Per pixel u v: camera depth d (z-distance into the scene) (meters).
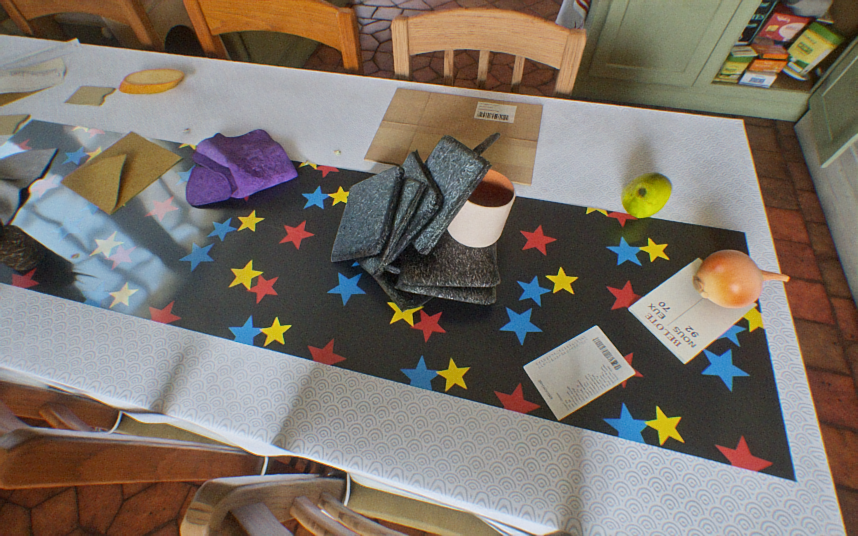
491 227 0.512
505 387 0.489
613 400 0.475
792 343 0.503
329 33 0.866
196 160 0.724
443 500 0.468
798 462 0.433
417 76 2.133
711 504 0.416
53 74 0.905
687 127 0.723
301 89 0.837
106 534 1.079
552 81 2.058
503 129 0.736
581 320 0.531
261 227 0.641
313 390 0.498
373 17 2.488
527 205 0.641
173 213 0.666
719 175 0.658
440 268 0.519
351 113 0.787
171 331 0.550
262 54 1.874
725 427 0.454
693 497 0.420
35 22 1.046
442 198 0.484
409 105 0.786
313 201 0.666
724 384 0.479
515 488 0.430
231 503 0.349
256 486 0.391
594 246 0.593
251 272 0.596
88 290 0.591
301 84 0.847
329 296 0.568
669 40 1.642
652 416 0.464
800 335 1.286
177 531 1.074
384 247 0.508
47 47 0.975
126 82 0.843
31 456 0.337
